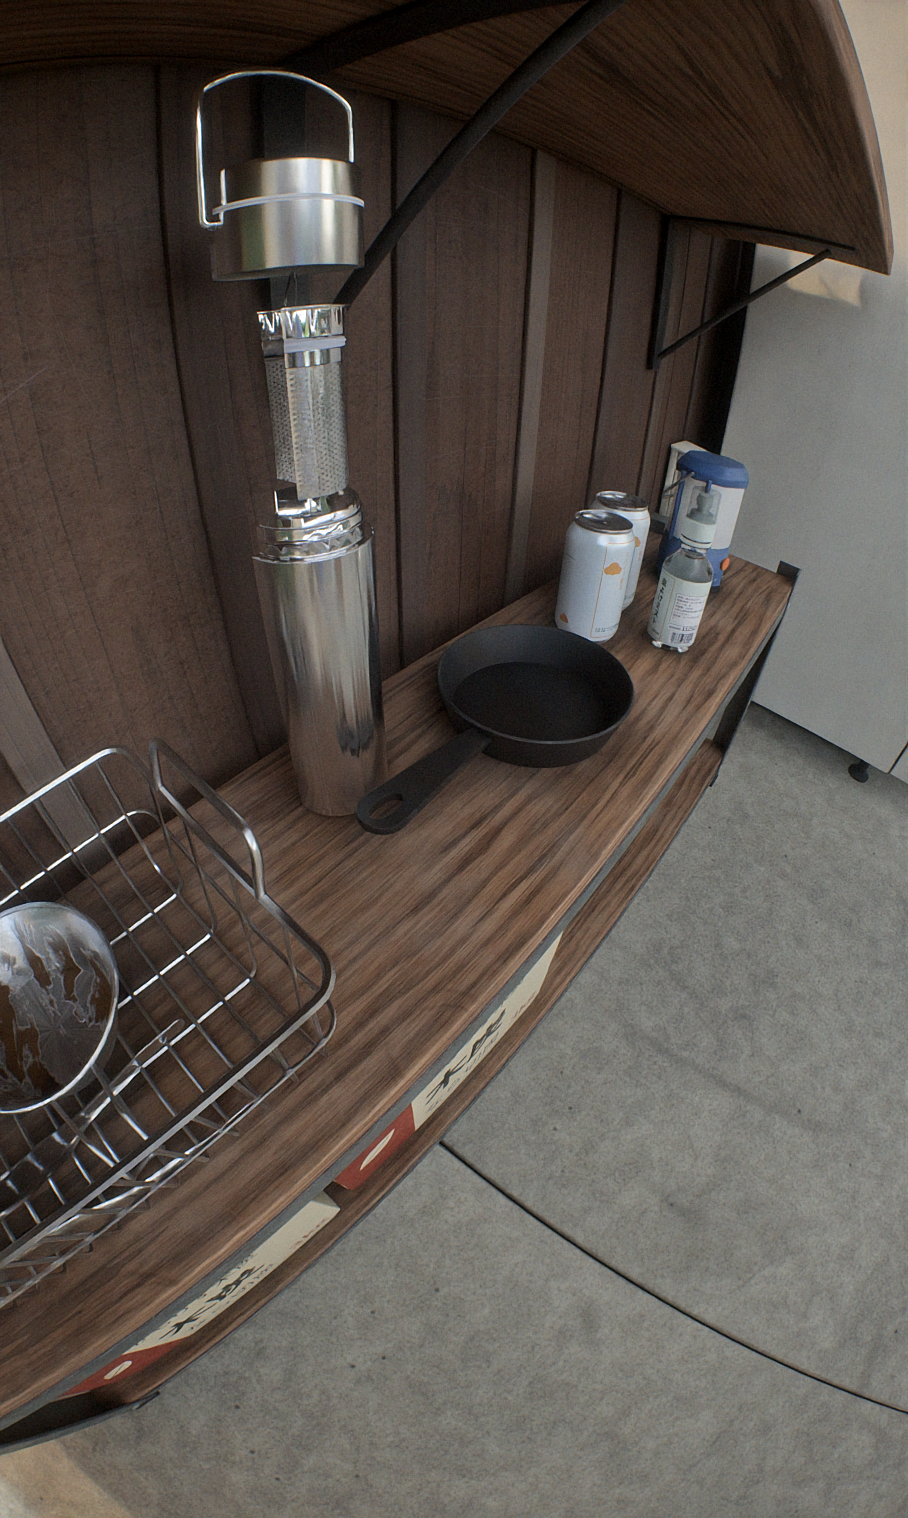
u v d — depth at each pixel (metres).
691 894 0.797
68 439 0.232
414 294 0.333
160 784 0.266
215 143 0.182
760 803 0.930
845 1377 0.279
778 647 0.936
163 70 0.129
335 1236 0.423
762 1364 0.324
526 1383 0.348
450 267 0.346
